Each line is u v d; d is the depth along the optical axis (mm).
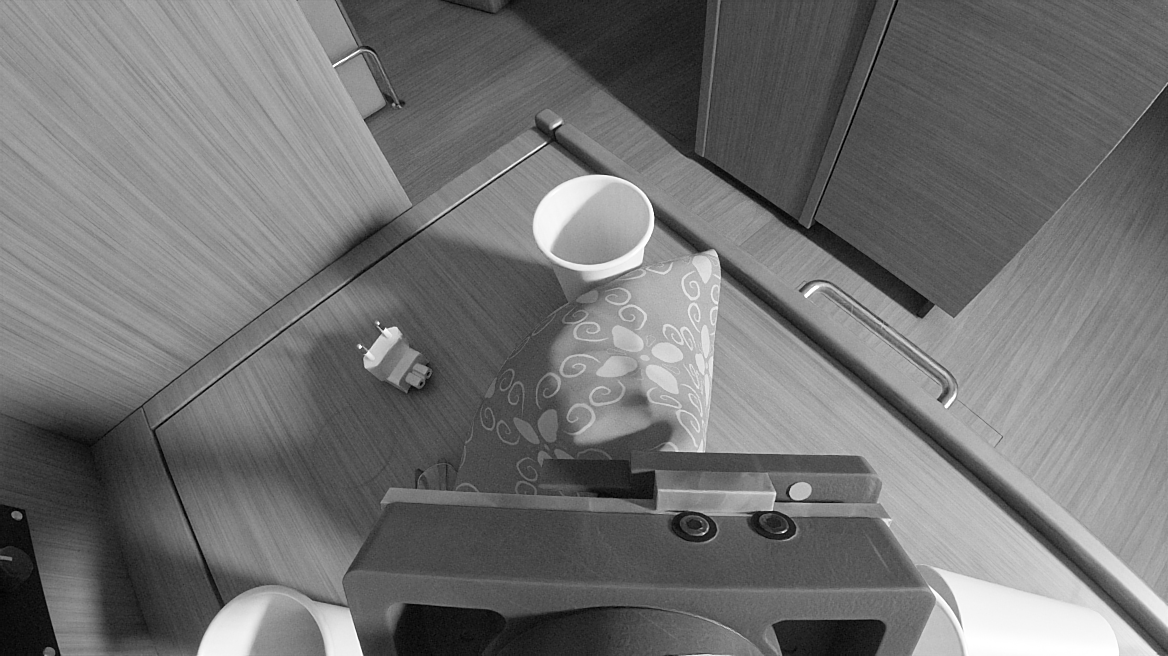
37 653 223
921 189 957
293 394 377
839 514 96
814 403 328
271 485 347
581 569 83
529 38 1879
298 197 373
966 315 1186
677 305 276
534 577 82
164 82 267
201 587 319
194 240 340
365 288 413
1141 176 1307
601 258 364
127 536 341
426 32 1987
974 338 1158
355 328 397
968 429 297
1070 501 971
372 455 348
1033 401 1074
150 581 325
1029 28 635
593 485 105
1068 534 263
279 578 317
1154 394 1037
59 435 356
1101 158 662
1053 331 1139
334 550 322
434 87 1810
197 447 367
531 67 1794
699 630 78
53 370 324
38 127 236
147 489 356
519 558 85
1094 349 1105
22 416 326
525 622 84
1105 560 253
